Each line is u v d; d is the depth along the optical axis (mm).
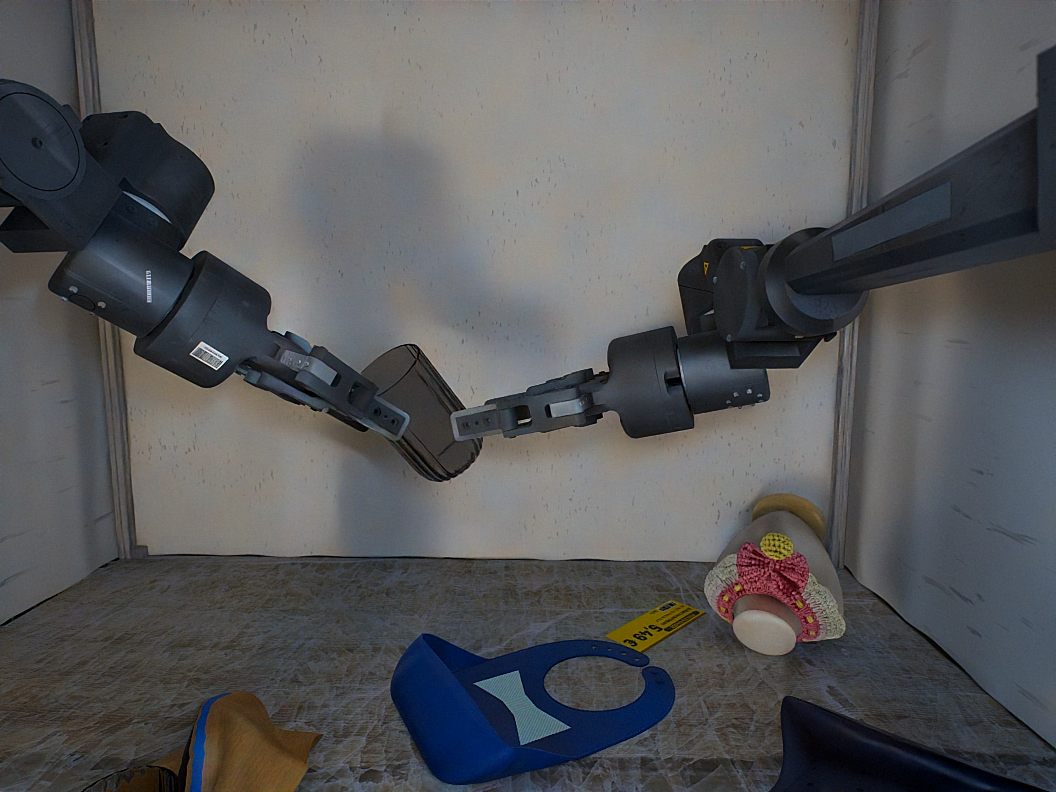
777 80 954
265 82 982
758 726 634
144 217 367
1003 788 535
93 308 353
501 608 887
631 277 998
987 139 195
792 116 961
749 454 1027
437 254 1010
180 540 1087
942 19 777
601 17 954
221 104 993
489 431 459
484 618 858
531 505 1054
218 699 581
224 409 1053
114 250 342
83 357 994
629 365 431
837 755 588
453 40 966
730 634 814
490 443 1041
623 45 956
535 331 1016
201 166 394
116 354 1035
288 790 514
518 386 1030
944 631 775
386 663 749
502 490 1051
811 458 1025
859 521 970
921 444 816
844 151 962
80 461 983
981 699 677
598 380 449
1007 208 184
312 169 998
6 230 316
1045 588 612
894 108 878
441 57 971
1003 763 581
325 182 999
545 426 418
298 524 1071
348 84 979
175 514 1081
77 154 315
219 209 1013
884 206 241
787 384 1014
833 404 1011
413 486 1061
